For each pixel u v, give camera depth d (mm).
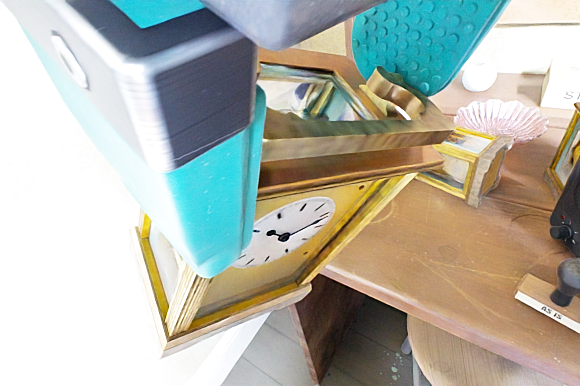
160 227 69
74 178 534
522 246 381
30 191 487
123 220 627
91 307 619
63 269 557
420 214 447
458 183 458
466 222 422
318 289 766
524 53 660
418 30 97
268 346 1112
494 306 336
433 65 98
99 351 659
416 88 107
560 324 312
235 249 57
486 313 333
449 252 394
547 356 295
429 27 93
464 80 655
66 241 549
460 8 86
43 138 483
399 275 384
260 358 1087
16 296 508
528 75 667
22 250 499
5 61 426
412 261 395
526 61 666
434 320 351
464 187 437
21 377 546
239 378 1052
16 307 512
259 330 1161
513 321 322
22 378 548
